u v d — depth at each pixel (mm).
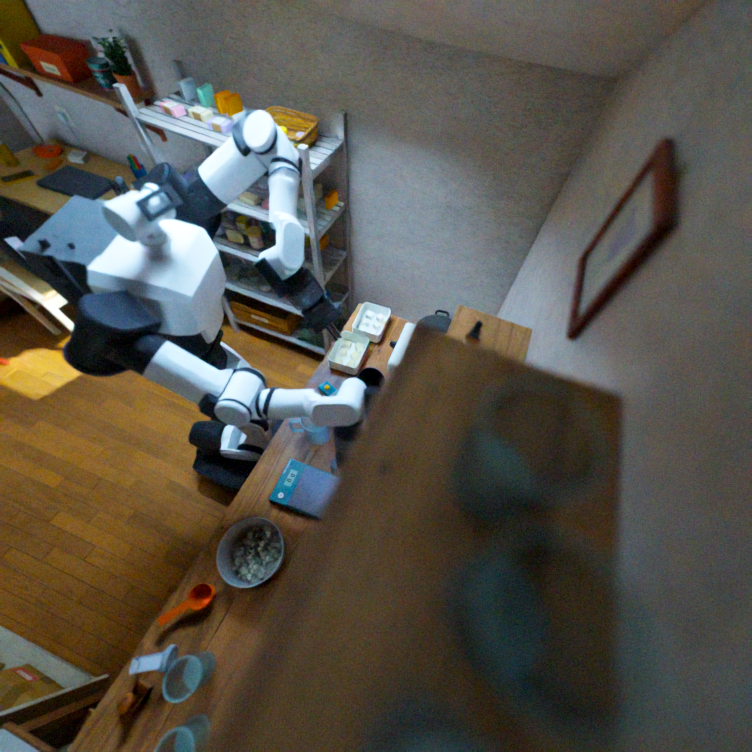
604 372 352
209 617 803
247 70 1347
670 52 598
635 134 595
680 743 157
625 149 617
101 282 668
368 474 248
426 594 211
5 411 1963
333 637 196
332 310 898
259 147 734
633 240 393
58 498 1741
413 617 204
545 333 653
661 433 236
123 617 1507
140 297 683
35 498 1736
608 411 290
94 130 1900
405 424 271
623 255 403
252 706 180
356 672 189
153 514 1727
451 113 1191
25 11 1511
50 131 2044
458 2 744
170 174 772
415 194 1460
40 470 1807
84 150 2044
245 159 779
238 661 765
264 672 187
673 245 321
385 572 215
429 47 1088
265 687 183
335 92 1281
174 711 721
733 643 150
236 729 175
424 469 253
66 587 1553
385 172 1436
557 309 634
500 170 1266
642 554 212
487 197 1357
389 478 247
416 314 2037
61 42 1509
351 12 1027
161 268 702
